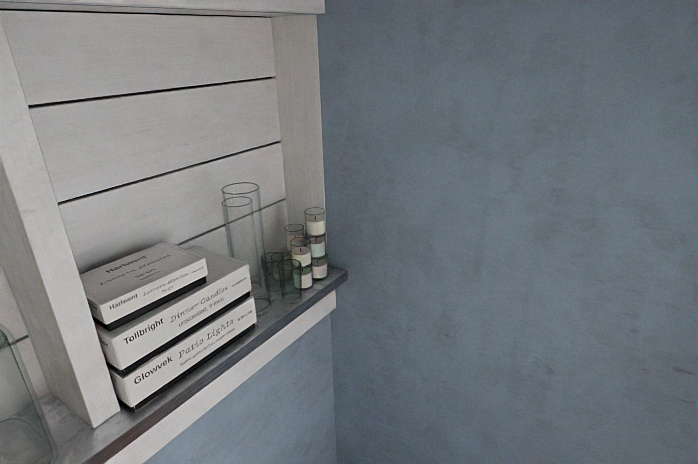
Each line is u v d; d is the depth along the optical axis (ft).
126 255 2.426
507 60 2.215
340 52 2.725
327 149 3.042
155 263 2.235
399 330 3.249
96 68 2.096
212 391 2.574
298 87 2.988
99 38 2.079
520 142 2.316
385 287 3.181
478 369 2.973
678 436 2.386
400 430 3.625
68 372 1.938
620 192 2.138
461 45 2.313
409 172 2.746
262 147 3.111
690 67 1.835
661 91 1.916
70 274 1.790
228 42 2.682
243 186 3.033
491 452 3.162
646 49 1.895
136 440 2.202
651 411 2.421
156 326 2.097
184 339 2.265
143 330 2.041
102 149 2.199
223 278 2.398
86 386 1.950
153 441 2.292
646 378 2.374
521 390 2.841
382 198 2.927
